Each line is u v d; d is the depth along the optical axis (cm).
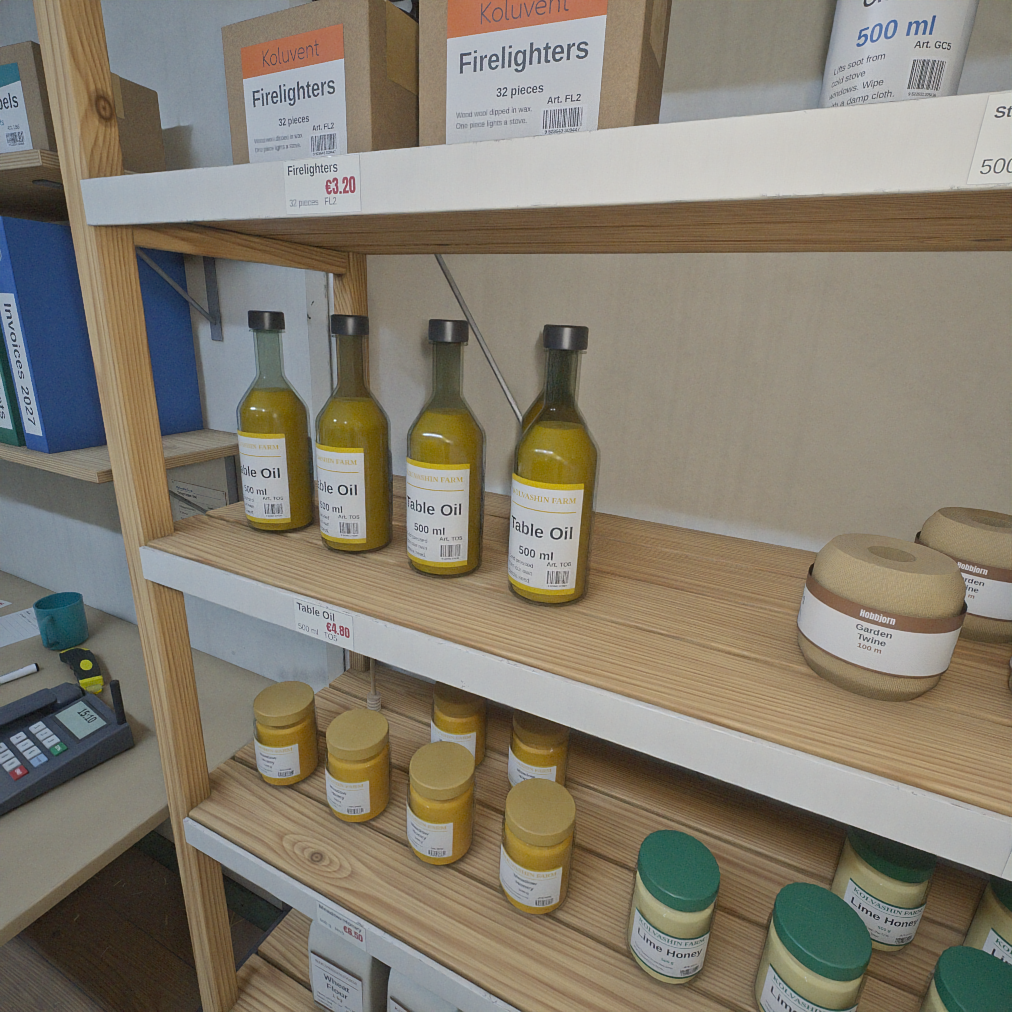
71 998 122.0
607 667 39.3
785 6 52.3
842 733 33.8
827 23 51.4
